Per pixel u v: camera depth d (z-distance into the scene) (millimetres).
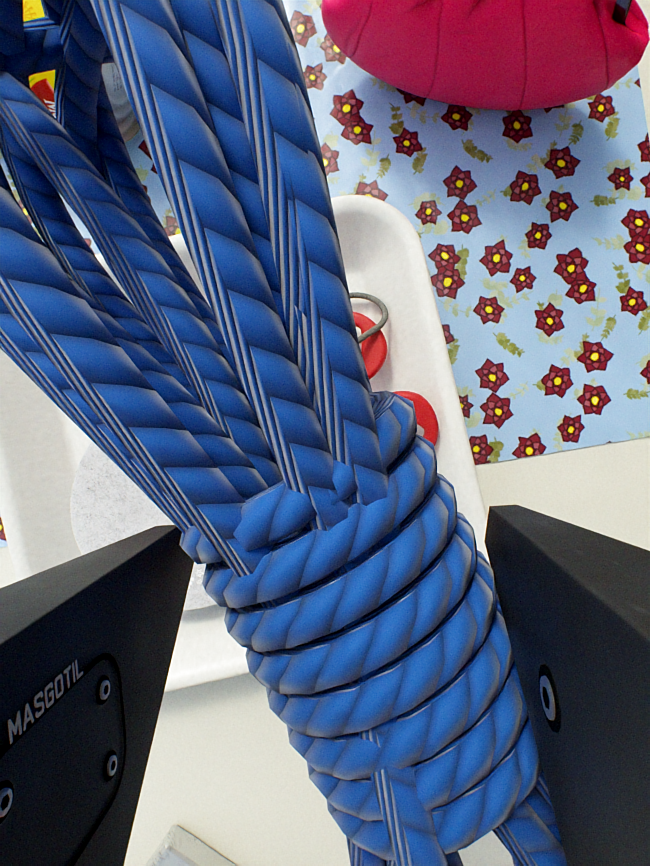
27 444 262
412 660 89
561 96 247
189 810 281
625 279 276
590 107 276
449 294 277
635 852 51
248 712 280
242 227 69
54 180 100
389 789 89
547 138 276
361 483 85
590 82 238
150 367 96
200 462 81
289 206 70
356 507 86
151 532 103
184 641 263
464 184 277
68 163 99
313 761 97
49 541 261
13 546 252
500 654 96
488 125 276
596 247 276
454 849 92
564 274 276
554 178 276
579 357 276
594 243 276
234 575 90
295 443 79
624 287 276
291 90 66
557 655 70
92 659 72
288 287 75
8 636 57
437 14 214
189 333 101
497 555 101
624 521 277
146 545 93
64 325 69
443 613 90
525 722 100
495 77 237
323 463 81
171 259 127
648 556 68
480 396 277
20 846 56
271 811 280
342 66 277
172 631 100
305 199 70
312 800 280
